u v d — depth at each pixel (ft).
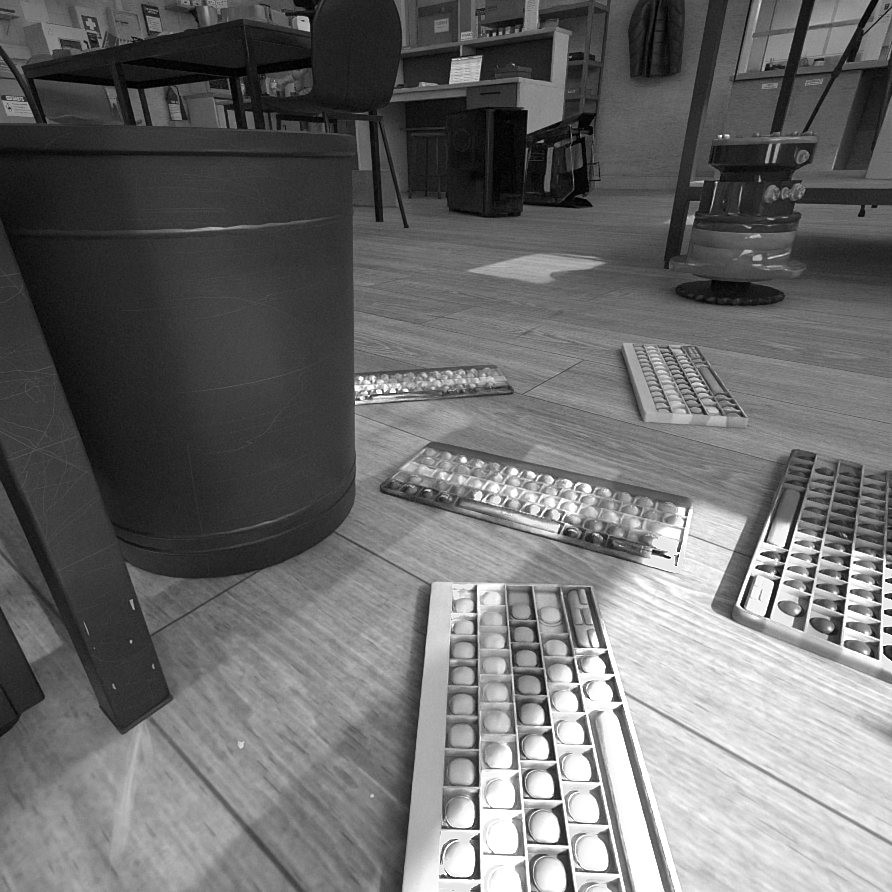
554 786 0.950
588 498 1.751
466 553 1.553
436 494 1.809
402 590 1.422
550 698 1.110
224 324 1.147
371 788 0.980
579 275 5.166
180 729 1.084
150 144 0.947
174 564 1.434
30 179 0.961
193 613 1.357
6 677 1.004
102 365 1.141
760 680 1.178
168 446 1.243
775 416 2.356
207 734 1.074
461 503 1.737
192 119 21.614
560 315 3.877
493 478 1.875
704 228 4.037
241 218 1.077
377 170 9.108
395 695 1.146
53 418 0.827
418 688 1.161
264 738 1.065
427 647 1.201
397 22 7.449
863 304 4.060
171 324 1.108
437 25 20.094
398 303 4.224
